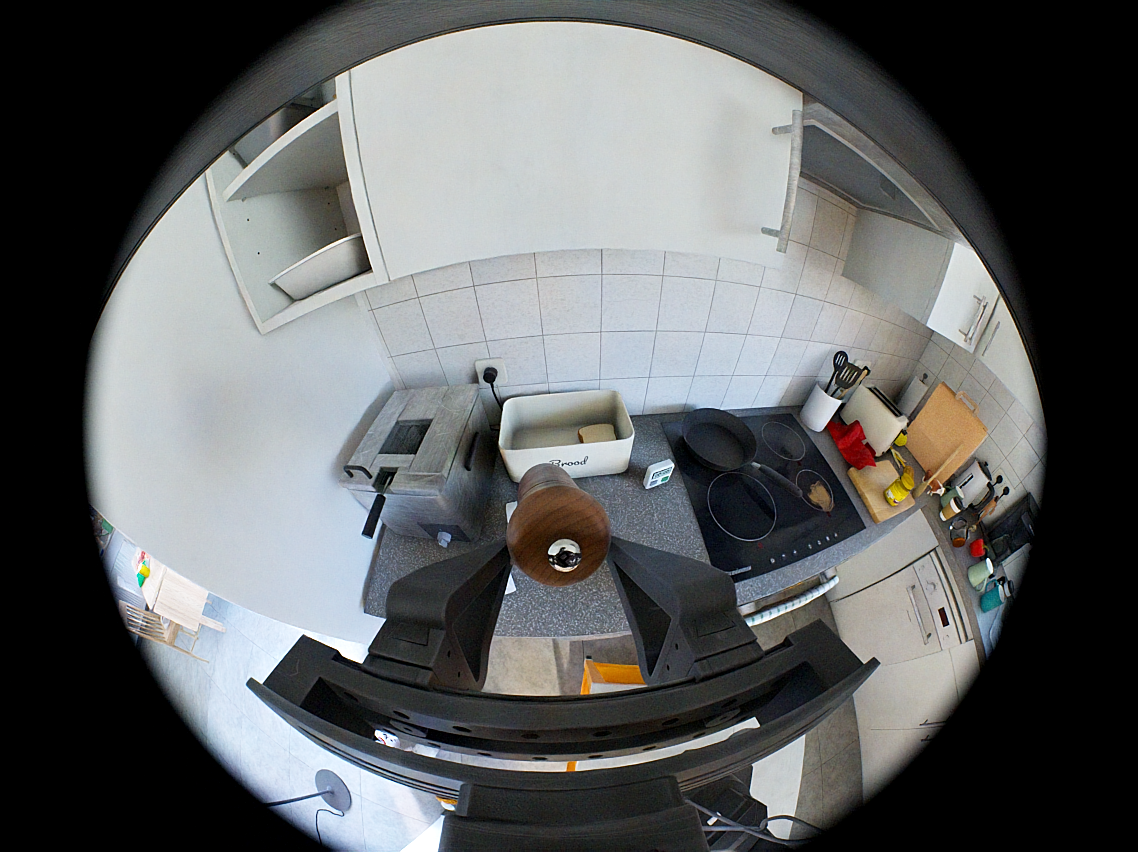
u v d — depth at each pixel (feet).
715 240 0.754
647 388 2.577
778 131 0.382
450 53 0.257
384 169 0.513
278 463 1.028
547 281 1.823
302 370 1.242
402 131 0.433
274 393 1.016
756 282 1.764
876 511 1.501
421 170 0.549
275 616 0.718
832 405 2.147
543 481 0.502
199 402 0.509
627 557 0.315
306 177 0.645
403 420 1.751
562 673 3.073
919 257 0.642
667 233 0.753
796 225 1.342
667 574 0.232
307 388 1.295
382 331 1.963
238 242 0.487
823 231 1.307
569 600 1.559
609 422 2.731
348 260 0.785
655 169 0.595
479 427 2.014
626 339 2.193
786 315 1.952
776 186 0.558
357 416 1.838
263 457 0.919
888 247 0.905
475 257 0.797
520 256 1.676
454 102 0.399
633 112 0.456
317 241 1.032
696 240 0.762
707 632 0.166
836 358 2.158
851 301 1.717
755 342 2.187
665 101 0.414
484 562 0.289
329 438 1.502
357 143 0.417
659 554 0.296
